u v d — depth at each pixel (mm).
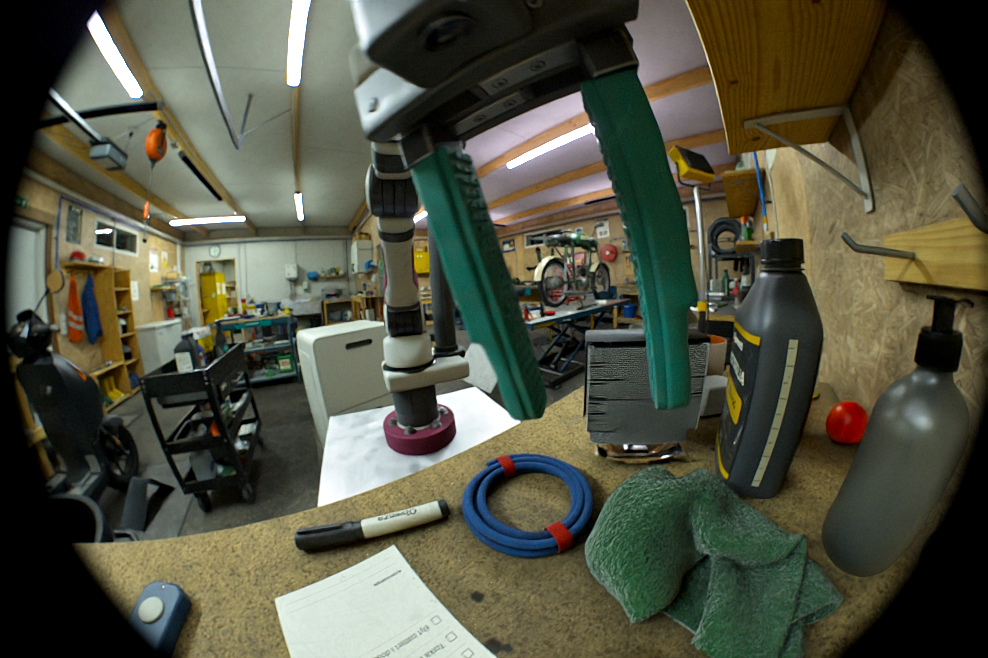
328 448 456
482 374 2097
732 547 82
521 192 4479
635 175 52
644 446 242
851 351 190
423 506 179
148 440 818
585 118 2099
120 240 1729
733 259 2772
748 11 86
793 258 129
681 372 62
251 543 106
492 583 119
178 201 2087
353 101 1639
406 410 491
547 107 2041
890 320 106
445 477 237
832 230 258
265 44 793
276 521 139
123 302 1355
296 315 5149
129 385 1213
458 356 576
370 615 83
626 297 5077
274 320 2313
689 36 975
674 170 3301
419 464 438
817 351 111
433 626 83
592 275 3376
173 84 632
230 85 950
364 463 424
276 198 3218
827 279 296
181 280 2761
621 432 231
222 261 5547
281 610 64
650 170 50
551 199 5136
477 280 76
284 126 1666
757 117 222
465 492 202
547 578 120
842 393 197
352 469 401
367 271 4281
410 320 491
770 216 896
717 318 1094
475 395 761
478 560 139
